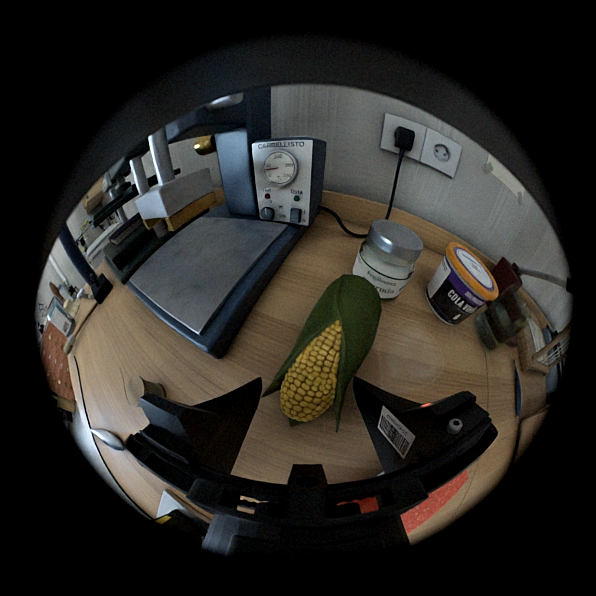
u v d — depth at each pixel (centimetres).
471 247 22.3
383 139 17.4
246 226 23.1
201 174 11.5
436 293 17.1
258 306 18.2
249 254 18.5
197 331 12.0
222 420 5.6
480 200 15.4
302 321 17.2
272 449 9.3
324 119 18.1
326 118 17.8
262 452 9.0
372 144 19.6
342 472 7.9
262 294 19.3
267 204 22.5
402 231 15.0
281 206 22.1
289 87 12.3
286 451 9.3
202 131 9.8
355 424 10.8
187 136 9.4
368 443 9.5
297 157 15.4
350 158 23.7
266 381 13.2
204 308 13.5
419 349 15.0
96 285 15.0
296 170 16.5
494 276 18.9
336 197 29.4
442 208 22.7
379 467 7.7
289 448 9.5
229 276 16.1
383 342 15.7
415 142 14.9
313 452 9.3
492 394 9.0
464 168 13.1
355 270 19.1
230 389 12.4
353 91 10.9
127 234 23.0
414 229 27.4
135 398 7.2
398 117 12.2
